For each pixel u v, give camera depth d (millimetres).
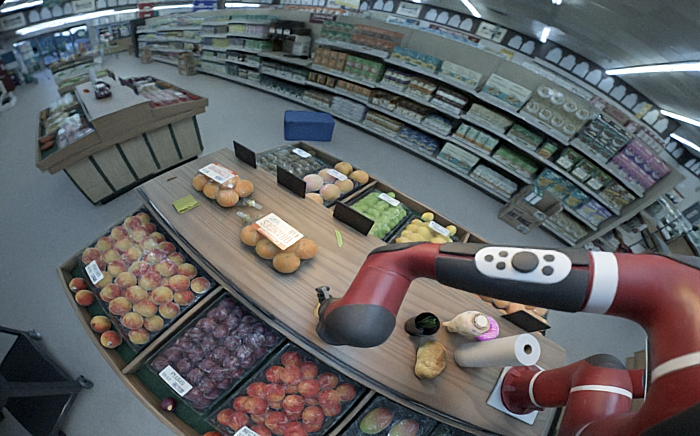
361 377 490
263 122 2935
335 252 743
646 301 132
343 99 3120
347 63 2657
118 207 1542
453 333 633
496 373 557
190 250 621
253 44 3077
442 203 2547
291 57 2926
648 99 3700
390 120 2955
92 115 969
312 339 545
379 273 329
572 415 238
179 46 3996
